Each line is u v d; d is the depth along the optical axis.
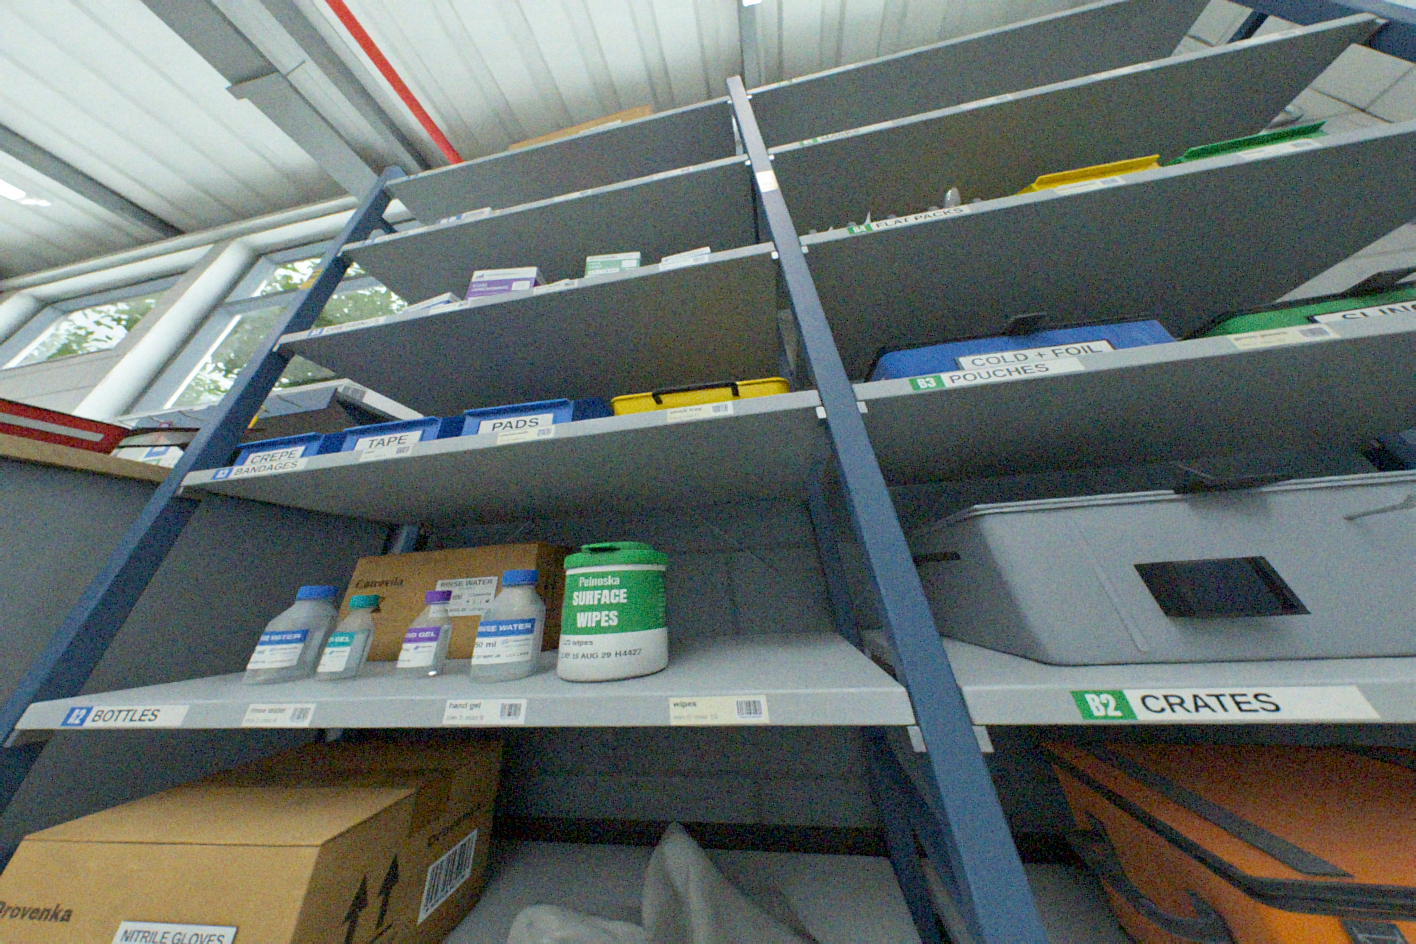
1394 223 0.524
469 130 1.819
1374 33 0.522
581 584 0.371
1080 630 0.297
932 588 0.487
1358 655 0.266
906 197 0.723
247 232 2.083
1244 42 0.544
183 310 1.832
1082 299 0.636
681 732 0.616
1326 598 0.281
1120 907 0.354
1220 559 0.288
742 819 0.552
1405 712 0.212
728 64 1.635
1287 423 0.501
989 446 0.524
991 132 0.625
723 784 0.575
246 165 1.900
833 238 0.501
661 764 0.600
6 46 1.483
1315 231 0.530
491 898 0.452
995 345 0.421
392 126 1.751
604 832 0.573
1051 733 0.536
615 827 0.574
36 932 0.309
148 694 0.395
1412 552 0.285
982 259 0.545
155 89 1.613
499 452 0.450
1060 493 0.687
